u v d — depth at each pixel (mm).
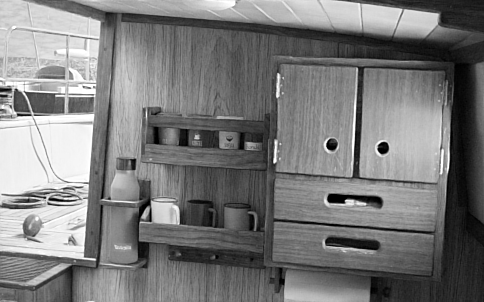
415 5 892
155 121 1795
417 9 903
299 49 1817
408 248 1571
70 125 4229
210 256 1827
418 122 1547
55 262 1952
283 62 1611
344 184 1590
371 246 1670
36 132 3838
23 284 1750
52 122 4028
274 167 1633
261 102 1846
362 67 1578
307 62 1600
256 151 1734
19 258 1972
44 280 1796
